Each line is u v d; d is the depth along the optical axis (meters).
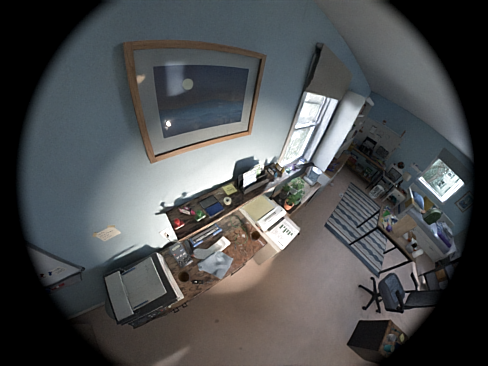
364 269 1.632
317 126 1.701
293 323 1.123
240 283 1.449
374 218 2.476
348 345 0.788
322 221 2.287
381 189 2.725
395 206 2.659
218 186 0.961
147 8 0.171
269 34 0.433
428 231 1.709
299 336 1.001
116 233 0.574
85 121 0.254
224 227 1.226
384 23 0.272
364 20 0.339
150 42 0.236
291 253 1.812
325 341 0.923
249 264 1.641
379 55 0.628
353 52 0.864
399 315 0.951
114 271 0.580
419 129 1.932
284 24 0.422
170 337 0.849
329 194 2.835
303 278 1.553
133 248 0.740
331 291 1.411
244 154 0.919
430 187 2.046
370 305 1.189
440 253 1.386
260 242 1.169
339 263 1.722
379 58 0.678
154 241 0.856
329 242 1.988
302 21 0.443
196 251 1.018
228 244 1.102
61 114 0.187
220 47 0.365
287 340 0.971
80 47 0.132
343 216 2.421
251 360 0.794
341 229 2.191
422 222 1.845
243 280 1.481
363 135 3.263
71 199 0.319
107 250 0.580
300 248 1.880
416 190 2.349
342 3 0.295
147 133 0.415
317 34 0.549
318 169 1.908
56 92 0.148
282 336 1.009
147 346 0.699
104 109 0.281
